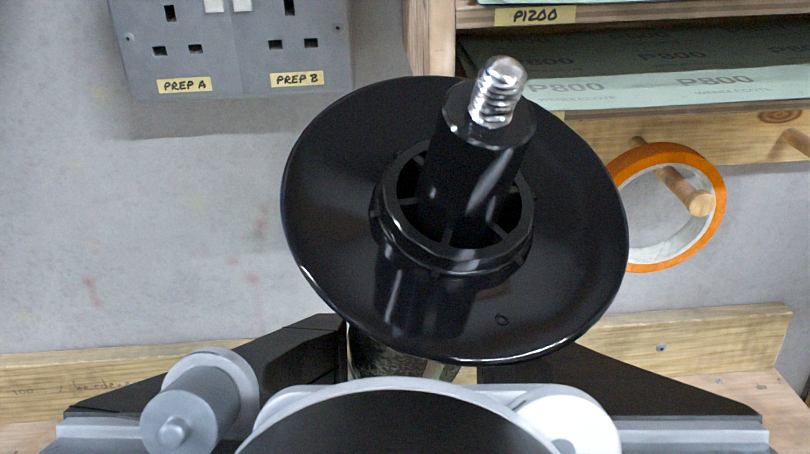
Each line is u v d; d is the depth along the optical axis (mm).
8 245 501
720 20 416
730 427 102
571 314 117
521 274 124
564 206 134
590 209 133
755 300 579
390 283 117
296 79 399
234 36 384
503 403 87
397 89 145
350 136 136
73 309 537
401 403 73
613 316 569
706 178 423
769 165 507
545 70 333
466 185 112
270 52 390
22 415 569
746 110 301
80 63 432
